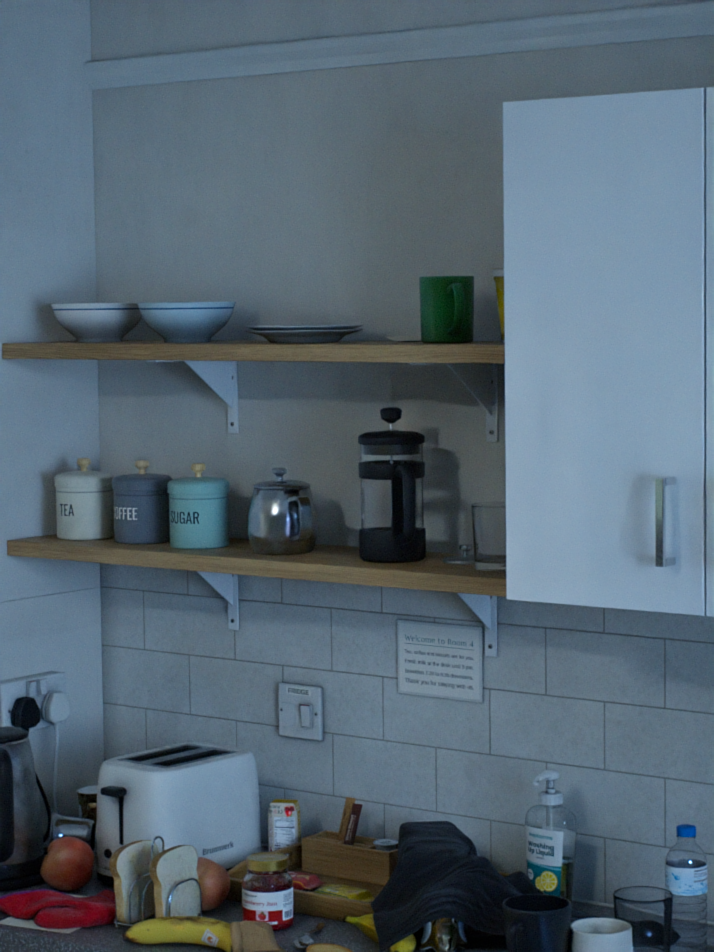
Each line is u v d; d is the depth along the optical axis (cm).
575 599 301.1
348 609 361.5
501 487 343.3
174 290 380.0
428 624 351.8
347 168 356.6
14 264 375.2
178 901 325.7
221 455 376.3
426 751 354.2
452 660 349.5
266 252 367.6
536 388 302.5
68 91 383.5
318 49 355.9
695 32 317.3
